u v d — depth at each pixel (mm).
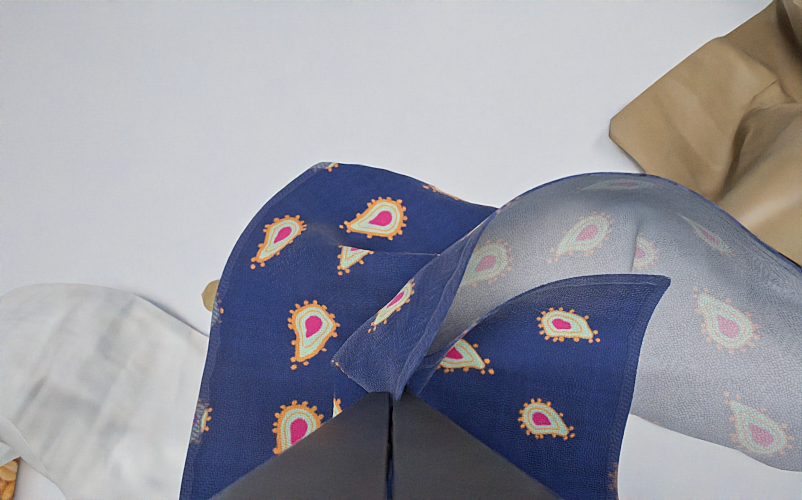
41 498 166
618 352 146
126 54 205
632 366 146
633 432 154
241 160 188
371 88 190
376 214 175
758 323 140
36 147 199
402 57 192
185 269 180
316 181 180
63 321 146
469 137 182
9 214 193
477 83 186
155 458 144
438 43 192
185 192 187
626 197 136
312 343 165
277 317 165
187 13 207
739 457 149
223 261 180
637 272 161
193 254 181
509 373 152
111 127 197
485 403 153
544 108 181
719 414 139
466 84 187
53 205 192
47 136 199
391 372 118
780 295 125
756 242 109
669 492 149
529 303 138
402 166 181
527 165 177
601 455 148
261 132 190
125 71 203
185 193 187
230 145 190
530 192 112
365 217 176
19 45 212
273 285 165
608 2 189
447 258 122
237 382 157
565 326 145
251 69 197
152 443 146
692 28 183
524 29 190
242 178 186
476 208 166
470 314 153
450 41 192
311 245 157
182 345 167
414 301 123
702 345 145
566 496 144
